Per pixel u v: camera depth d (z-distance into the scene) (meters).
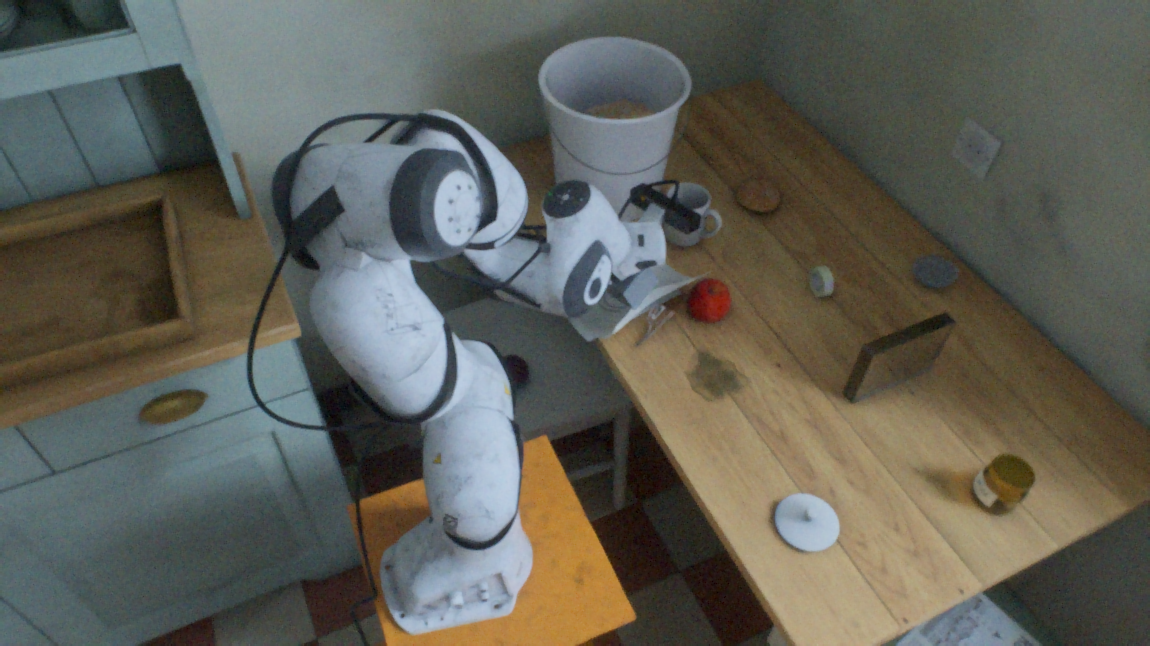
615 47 1.627
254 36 1.470
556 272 1.112
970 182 1.556
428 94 1.704
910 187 1.701
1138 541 1.467
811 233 1.652
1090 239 1.367
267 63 1.513
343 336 0.786
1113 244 1.333
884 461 1.307
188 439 1.401
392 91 1.663
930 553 1.206
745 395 1.386
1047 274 1.464
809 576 1.179
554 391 1.744
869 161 1.787
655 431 1.349
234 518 1.606
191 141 1.518
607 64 1.652
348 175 0.764
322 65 1.561
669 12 1.824
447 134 0.845
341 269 0.790
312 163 0.795
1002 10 1.383
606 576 1.247
